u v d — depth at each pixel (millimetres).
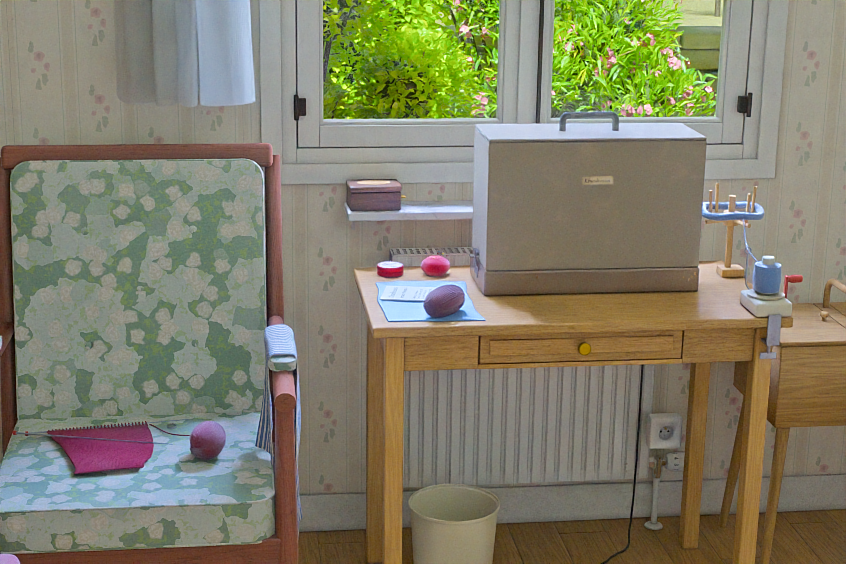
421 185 3611
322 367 3705
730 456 3918
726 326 3135
